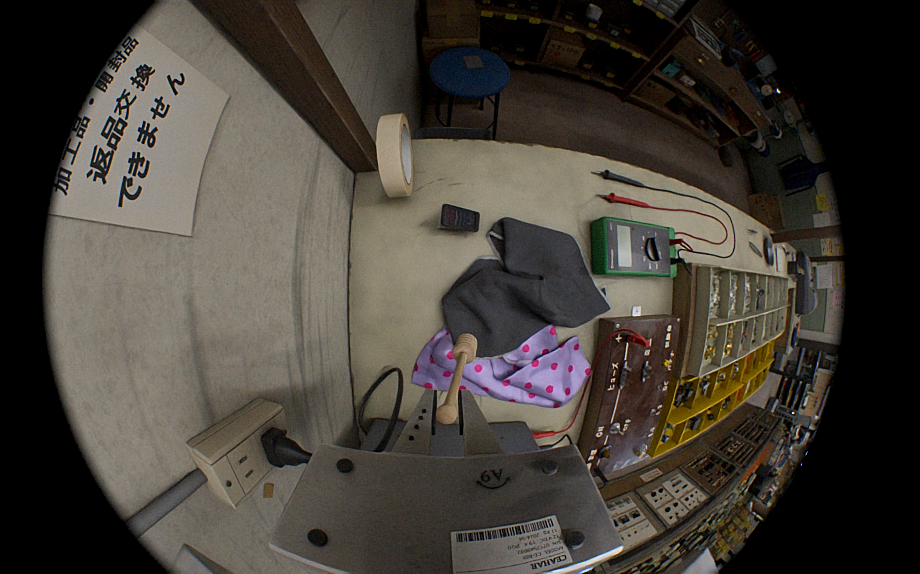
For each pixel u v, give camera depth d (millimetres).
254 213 152
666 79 702
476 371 336
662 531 440
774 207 669
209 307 110
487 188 340
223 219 119
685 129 1061
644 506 716
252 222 151
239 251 139
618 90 1032
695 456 895
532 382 317
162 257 72
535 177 338
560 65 989
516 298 305
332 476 62
